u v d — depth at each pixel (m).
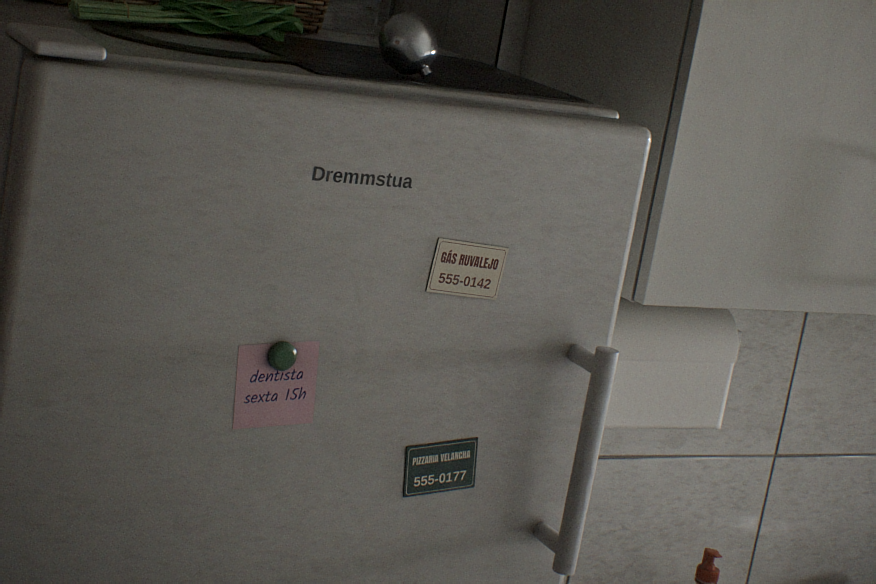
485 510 1.597
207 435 1.448
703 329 2.038
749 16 1.705
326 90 1.442
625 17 1.789
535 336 1.578
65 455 1.394
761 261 1.784
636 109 1.759
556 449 1.619
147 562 1.450
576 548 1.579
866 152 1.816
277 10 1.686
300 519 1.509
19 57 1.368
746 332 2.220
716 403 2.065
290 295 1.454
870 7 1.773
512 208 1.535
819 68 1.761
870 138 1.814
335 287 1.472
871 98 1.802
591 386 1.556
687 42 1.693
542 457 1.613
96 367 1.389
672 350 2.013
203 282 1.415
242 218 1.418
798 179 1.781
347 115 1.440
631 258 1.747
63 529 1.408
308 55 1.627
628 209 1.593
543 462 1.615
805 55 1.748
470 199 1.513
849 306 1.855
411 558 1.572
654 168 1.723
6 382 1.357
